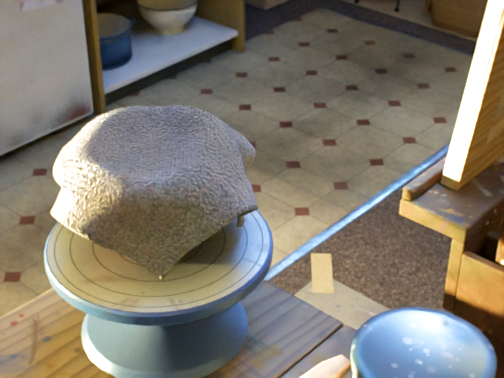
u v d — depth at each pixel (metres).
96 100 2.771
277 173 2.506
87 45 2.684
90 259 0.779
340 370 0.799
